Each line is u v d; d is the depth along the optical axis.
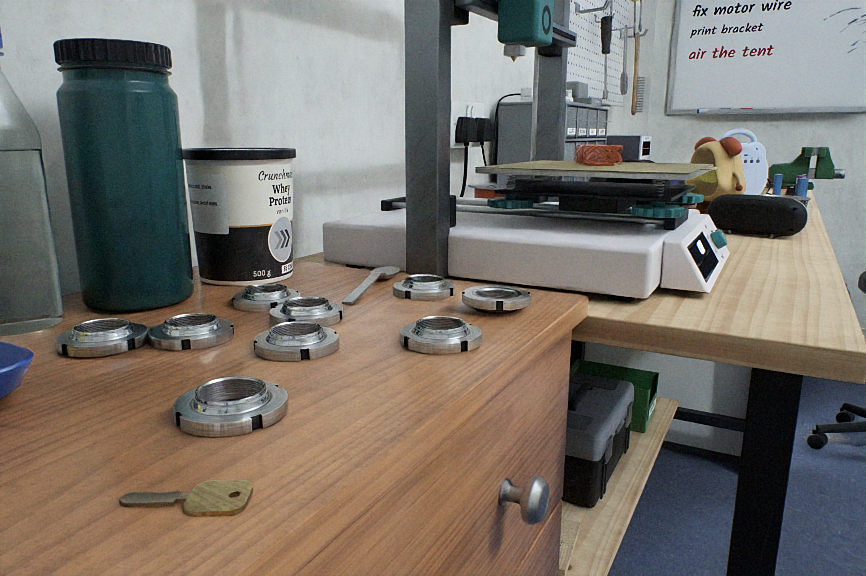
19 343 0.452
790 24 2.630
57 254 0.603
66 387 0.374
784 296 0.669
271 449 0.301
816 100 2.640
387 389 0.372
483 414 0.427
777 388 0.562
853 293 2.724
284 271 0.647
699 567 1.480
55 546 0.230
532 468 0.537
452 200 0.735
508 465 0.483
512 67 1.505
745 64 2.733
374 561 0.321
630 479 1.494
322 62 0.906
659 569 1.473
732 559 0.611
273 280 0.636
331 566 0.287
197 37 0.714
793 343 0.522
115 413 0.339
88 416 0.336
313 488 0.268
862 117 2.587
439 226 0.688
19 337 0.465
